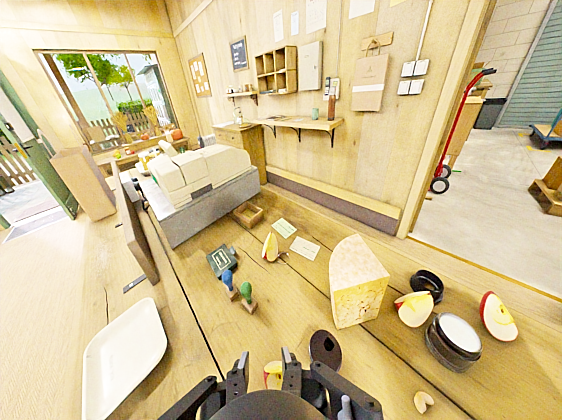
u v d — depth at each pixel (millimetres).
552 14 3110
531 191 2100
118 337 363
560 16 3066
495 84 3838
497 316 292
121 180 760
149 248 582
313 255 479
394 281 397
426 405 248
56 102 2921
